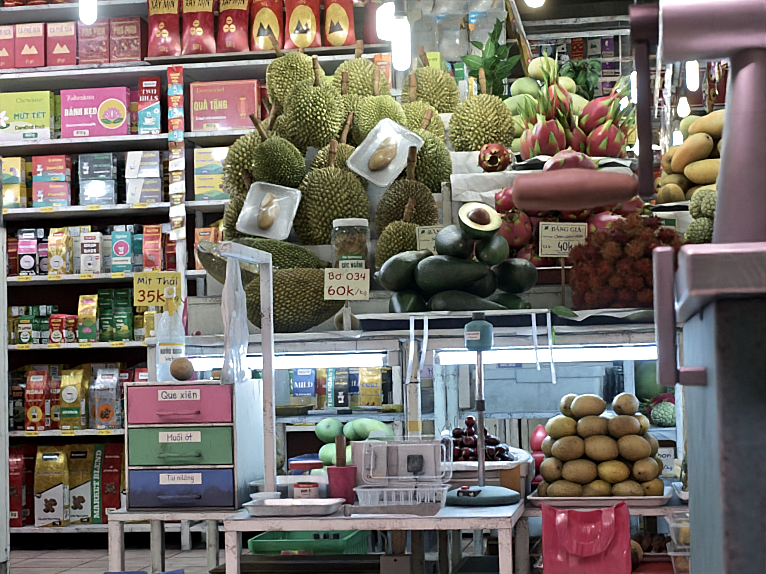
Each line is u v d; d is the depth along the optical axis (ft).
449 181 15.848
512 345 12.733
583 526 10.403
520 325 12.838
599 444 11.601
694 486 4.059
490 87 20.784
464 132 16.351
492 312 12.794
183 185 22.437
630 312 12.478
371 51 22.402
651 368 16.723
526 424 22.969
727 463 2.776
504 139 16.373
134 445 12.169
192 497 11.962
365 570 13.203
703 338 3.252
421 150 15.647
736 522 2.769
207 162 22.586
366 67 17.310
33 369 23.354
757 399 2.773
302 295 13.360
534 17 71.733
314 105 15.922
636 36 3.293
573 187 3.290
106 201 22.860
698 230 14.010
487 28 23.171
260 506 10.680
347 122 16.112
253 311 13.456
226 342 11.368
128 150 23.795
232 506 12.063
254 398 12.664
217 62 22.551
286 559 14.072
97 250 22.869
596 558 10.339
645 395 16.701
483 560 13.789
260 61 22.449
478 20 23.225
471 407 17.524
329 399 22.213
